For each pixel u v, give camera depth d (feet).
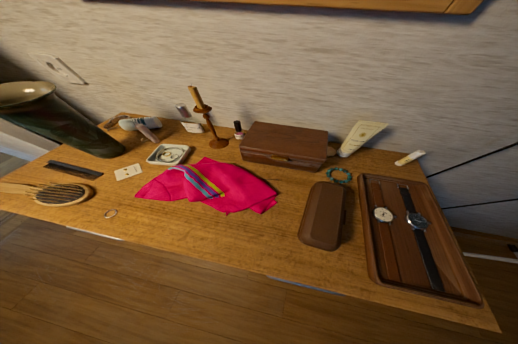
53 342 2.123
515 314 2.447
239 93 1.162
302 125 1.342
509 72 0.732
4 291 2.457
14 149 1.988
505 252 3.049
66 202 0.942
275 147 1.046
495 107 0.889
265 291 2.548
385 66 0.811
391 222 0.933
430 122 1.063
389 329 2.297
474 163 1.347
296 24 0.727
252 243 0.850
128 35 0.931
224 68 1.002
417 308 0.691
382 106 1.025
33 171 1.131
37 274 2.612
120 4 0.794
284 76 0.971
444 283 0.740
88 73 1.285
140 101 1.485
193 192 0.952
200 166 1.060
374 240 0.861
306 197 1.051
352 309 2.432
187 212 0.957
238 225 0.913
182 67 1.057
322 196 0.888
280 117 1.306
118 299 2.433
